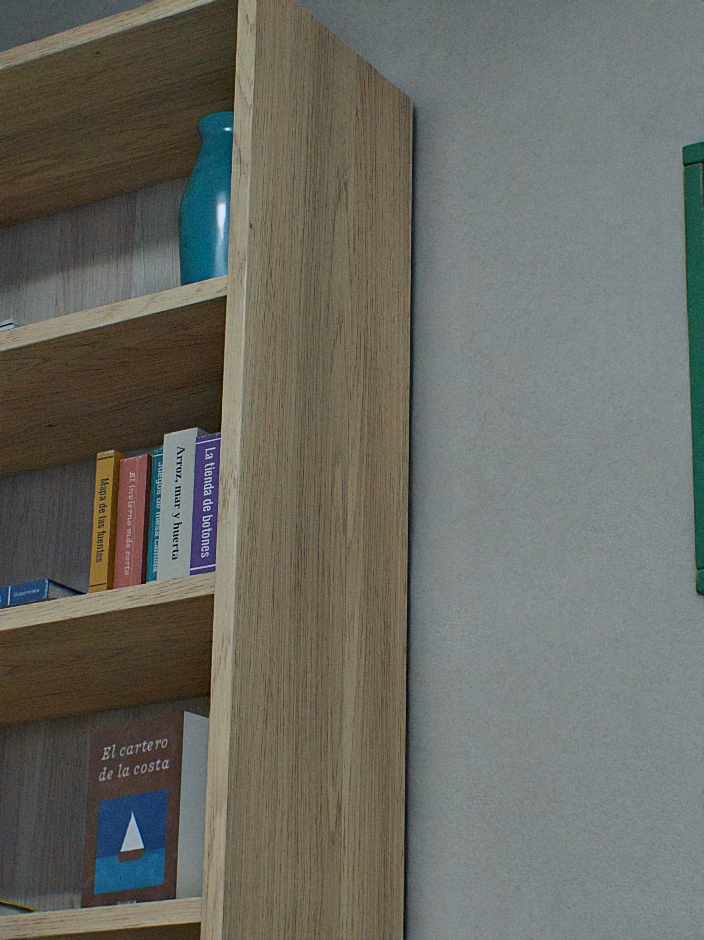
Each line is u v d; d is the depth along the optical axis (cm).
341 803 219.9
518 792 225.3
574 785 222.4
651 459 228.8
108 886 218.8
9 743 257.6
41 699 247.7
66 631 224.0
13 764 256.4
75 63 246.1
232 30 239.4
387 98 251.3
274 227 227.0
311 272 231.5
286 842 210.9
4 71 248.0
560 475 233.6
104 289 270.8
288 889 209.9
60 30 291.2
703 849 213.6
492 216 247.7
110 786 222.3
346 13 267.2
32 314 275.7
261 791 208.9
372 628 230.1
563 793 222.7
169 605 215.6
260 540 215.6
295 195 231.4
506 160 249.0
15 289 278.4
